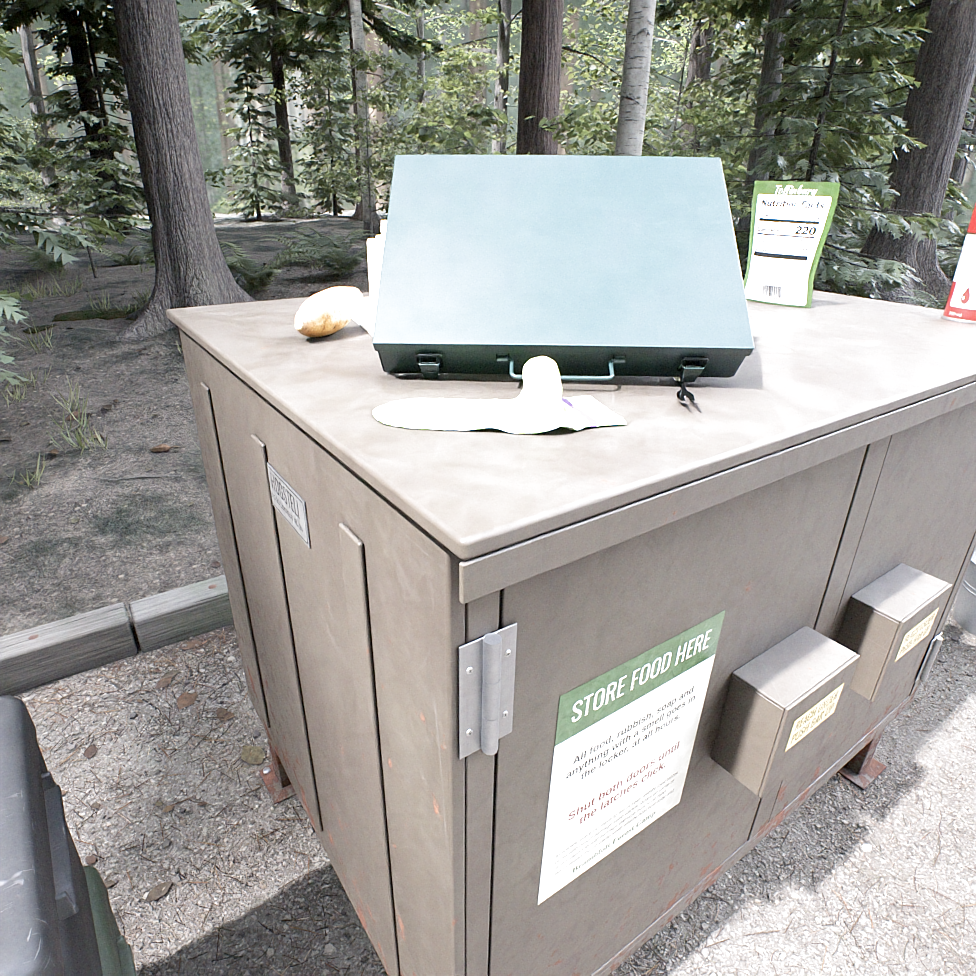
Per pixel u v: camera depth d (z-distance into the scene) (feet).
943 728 4.754
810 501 2.057
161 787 4.176
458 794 1.514
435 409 1.663
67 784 4.166
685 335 1.838
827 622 2.564
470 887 1.707
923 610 2.572
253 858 3.745
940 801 4.161
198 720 4.707
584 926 2.282
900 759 4.486
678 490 1.376
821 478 2.043
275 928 3.381
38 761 2.166
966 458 2.886
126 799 4.081
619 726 1.858
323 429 1.537
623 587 1.602
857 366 2.224
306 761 2.837
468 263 1.954
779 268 3.358
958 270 3.111
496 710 1.412
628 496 1.279
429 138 12.458
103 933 2.431
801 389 1.936
